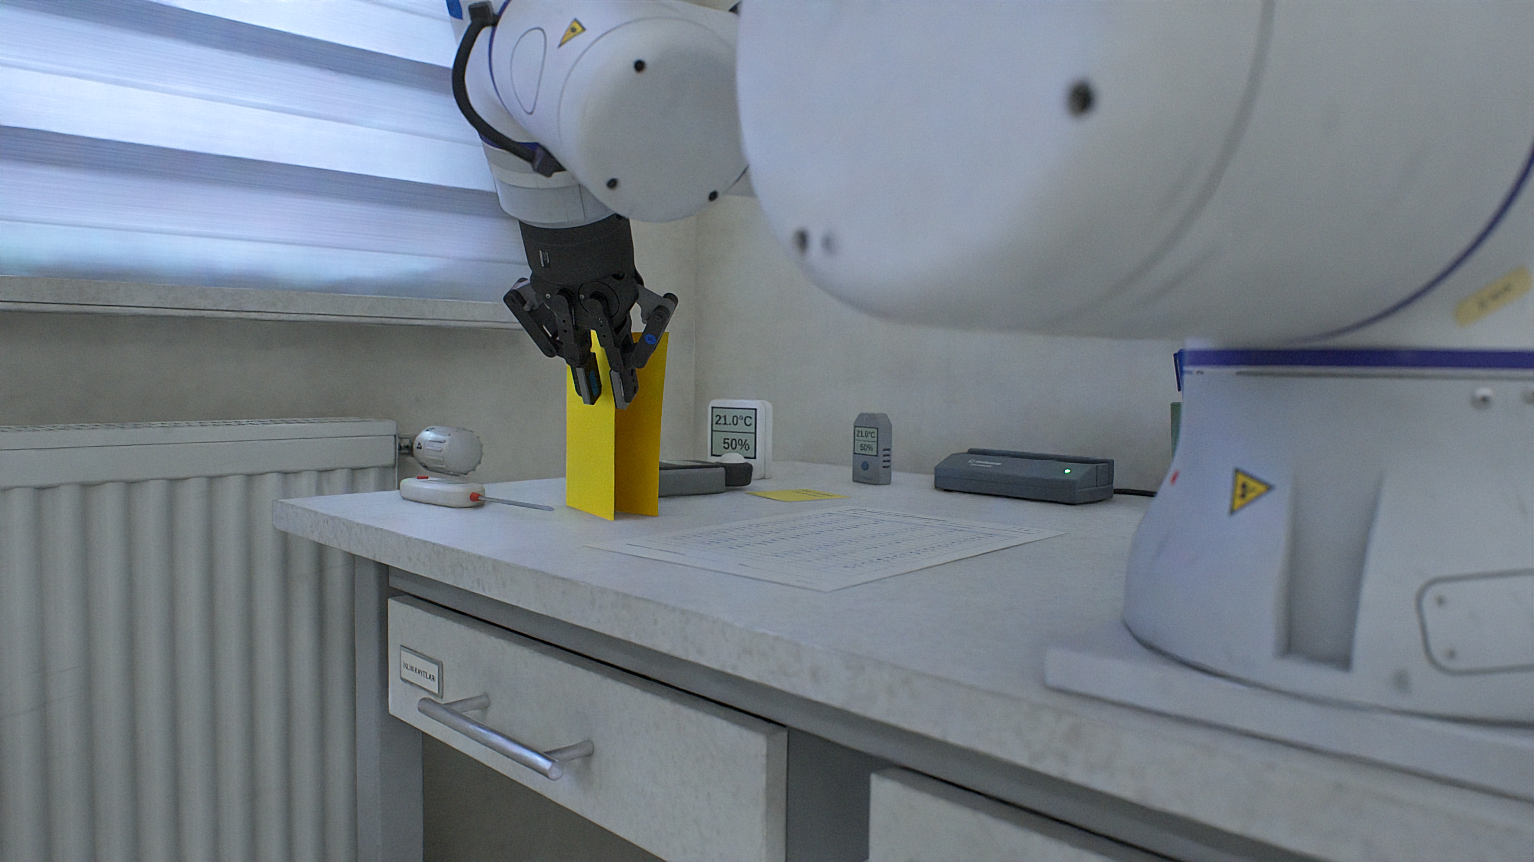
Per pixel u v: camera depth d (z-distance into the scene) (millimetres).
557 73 513
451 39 1245
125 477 916
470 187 1272
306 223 1260
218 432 968
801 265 291
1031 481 990
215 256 1045
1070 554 710
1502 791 311
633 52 486
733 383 1478
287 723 1029
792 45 288
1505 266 327
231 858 998
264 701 1013
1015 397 1159
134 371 1030
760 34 301
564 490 1023
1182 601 383
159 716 945
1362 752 336
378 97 1308
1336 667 342
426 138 1230
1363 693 333
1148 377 1051
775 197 296
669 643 542
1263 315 300
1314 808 324
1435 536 333
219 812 990
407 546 745
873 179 262
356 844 1085
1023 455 1060
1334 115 236
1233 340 343
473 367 1287
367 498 943
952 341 1216
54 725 893
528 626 750
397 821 922
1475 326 333
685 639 533
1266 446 373
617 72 485
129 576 926
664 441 1504
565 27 522
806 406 1381
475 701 762
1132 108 206
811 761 597
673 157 520
